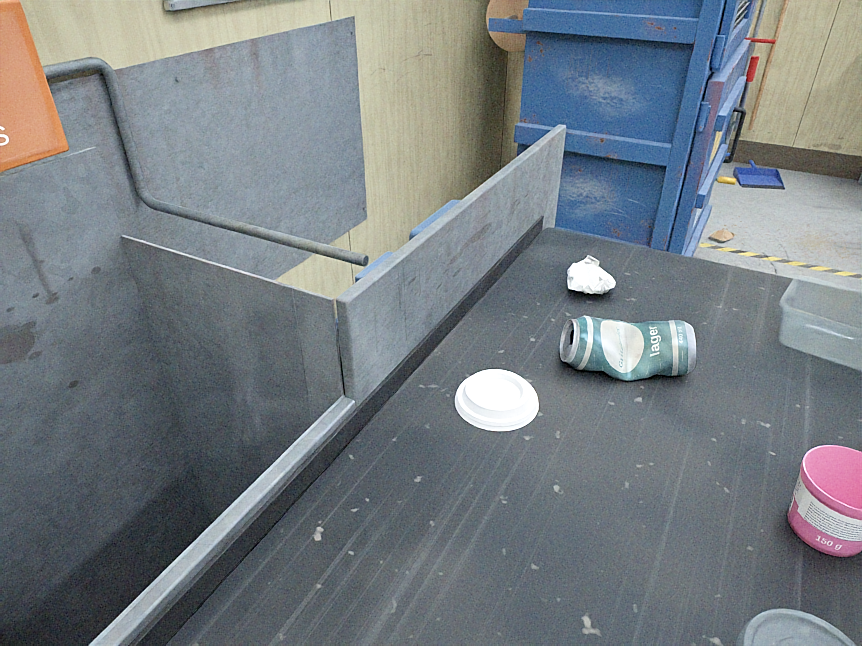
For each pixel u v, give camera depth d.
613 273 0.952
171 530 0.905
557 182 1.095
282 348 0.658
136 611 0.453
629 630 0.482
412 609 0.497
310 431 0.609
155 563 0.894
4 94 0.553
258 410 0.743
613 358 0.728
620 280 0.934
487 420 0.666
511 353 0.782
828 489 0.573
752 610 0.495
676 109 1.864
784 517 0.571
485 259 0.878
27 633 0.732
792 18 3.521
